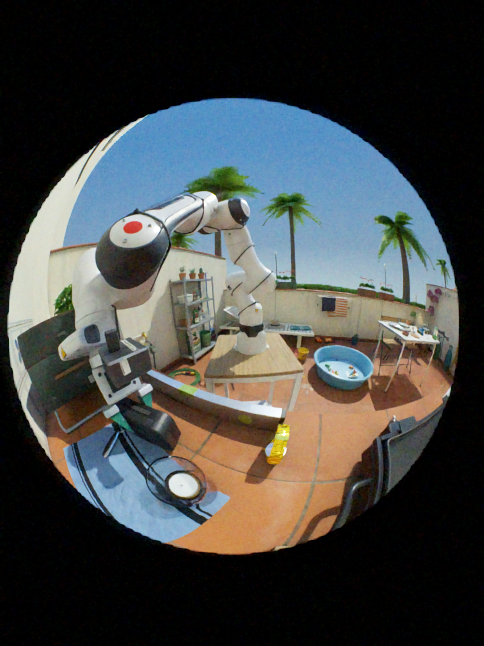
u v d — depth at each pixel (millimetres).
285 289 2742
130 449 132
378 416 133
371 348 1865
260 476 117
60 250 330
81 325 109
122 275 109
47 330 77
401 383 735
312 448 146
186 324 1997
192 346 2008
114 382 74
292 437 182
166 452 153
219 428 221
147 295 208
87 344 92
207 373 535
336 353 1843
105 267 94
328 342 2461
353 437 127
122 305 194
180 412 257
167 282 1826
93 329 110
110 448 107
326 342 2441
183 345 2254
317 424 194
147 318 1584
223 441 191
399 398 576
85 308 115
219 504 68
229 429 219
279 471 120
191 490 71
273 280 548
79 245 536
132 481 66
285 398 1298
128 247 96
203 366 2037
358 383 1072
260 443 182
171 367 1985
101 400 227
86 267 113
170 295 1914
